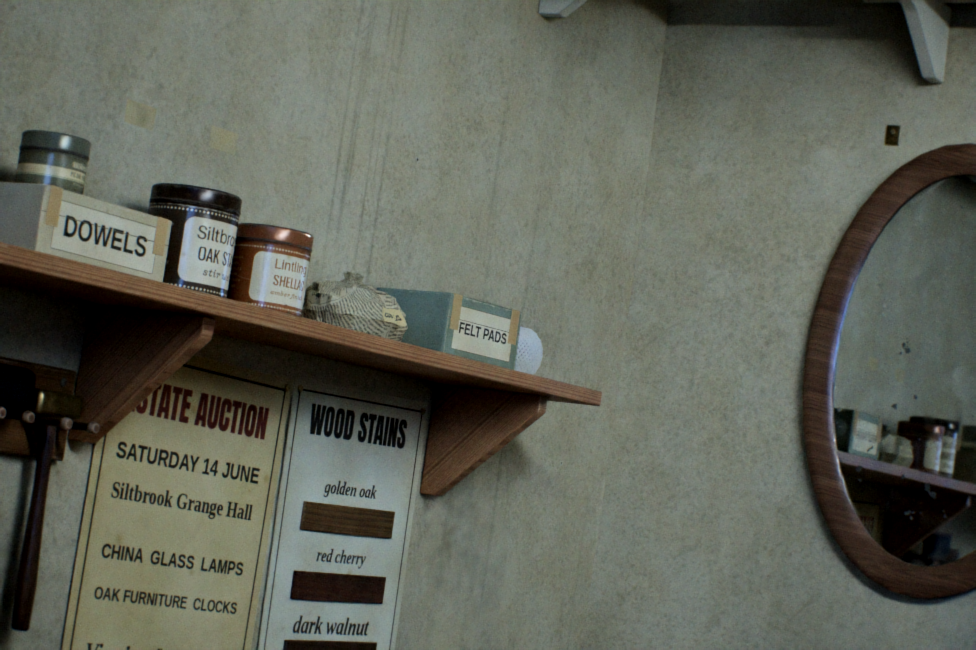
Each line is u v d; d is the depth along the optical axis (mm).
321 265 2753
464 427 2945
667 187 3412
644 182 3430
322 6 2713
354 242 2807
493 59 3045
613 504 3384
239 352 2630
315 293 2580
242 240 2456
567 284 3257
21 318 2319
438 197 2958
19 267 2032
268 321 2350
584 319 3306
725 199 3353
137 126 2448
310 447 2755
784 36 3337
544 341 3214
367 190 2822
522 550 3208
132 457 2477
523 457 3190
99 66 2389
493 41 3041
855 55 3266
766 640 3210
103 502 2442
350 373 2821
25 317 2324
